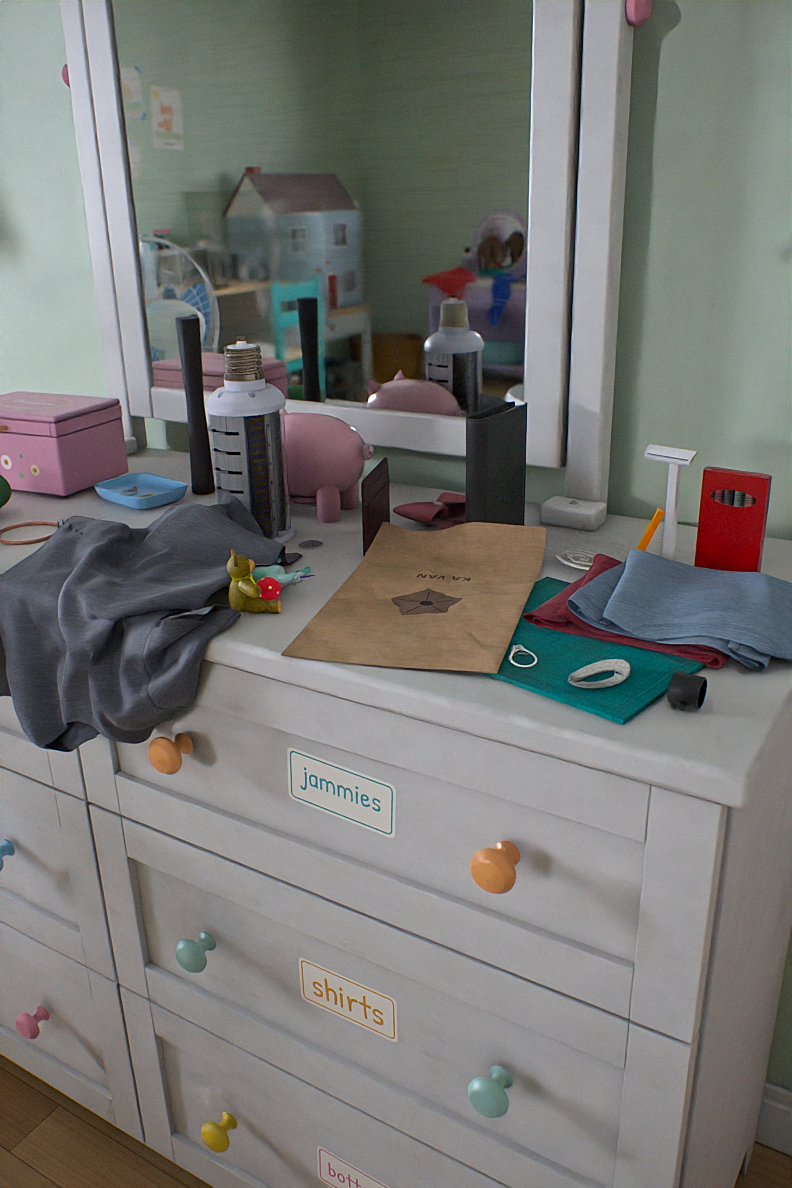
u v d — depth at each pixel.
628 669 0.691
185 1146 1.097
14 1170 1.231
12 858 1.100
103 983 1.070
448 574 0.894
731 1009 0.787
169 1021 1.024
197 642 0.782
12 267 1.448
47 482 1.147
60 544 0.923
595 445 1.006
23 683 0.897
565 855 0.687
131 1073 1.106
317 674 0.734
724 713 0.650
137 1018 1.057
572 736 0.634
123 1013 1.075
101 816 0.963
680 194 0.934
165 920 0.979
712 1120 0.818
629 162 0.948
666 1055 0.689
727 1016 0.774
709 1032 0.705
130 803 0.930
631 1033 0.699
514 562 0.907
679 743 0.617
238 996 0.956
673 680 0.654
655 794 0.623
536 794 0.673
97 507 1.121
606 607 0.763
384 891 0.785
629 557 0.849
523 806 0.693
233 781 0.851
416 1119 0.861
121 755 0.925
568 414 1.012
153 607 0.814
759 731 0.628
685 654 0.715
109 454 1.200
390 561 0.926
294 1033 0.928
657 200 0.946
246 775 0.839
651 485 1.045
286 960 0.896
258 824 0.849
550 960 0.717
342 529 1.026
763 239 0.909
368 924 0.809
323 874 0.817
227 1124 1.017
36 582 0.888
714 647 0.712
